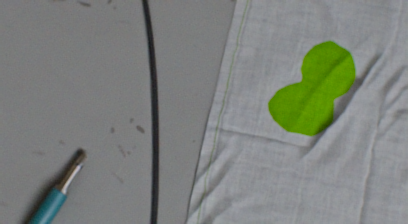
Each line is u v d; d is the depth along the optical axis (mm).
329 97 680
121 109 682
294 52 688
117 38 694
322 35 691
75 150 676
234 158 671
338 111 678
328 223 660
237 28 694
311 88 682
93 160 674
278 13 696
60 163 674
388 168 668
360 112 677
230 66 687
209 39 693
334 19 694
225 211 663
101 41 694
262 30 693
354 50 688
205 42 693
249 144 673
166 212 665
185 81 686
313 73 684
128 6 700
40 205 658
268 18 695
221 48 691
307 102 680
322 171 668
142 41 694
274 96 681
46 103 684
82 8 700
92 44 694
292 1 698
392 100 678
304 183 666
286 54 688
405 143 672
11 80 688
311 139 673
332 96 680
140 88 686
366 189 665
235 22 695
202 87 685
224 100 681
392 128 674
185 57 690
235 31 693
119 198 668
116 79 687
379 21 692
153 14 698
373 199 663
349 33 691
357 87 682
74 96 685
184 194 667
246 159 671
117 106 683
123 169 672
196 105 682
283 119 677
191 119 680
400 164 668
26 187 670
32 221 653
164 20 697
